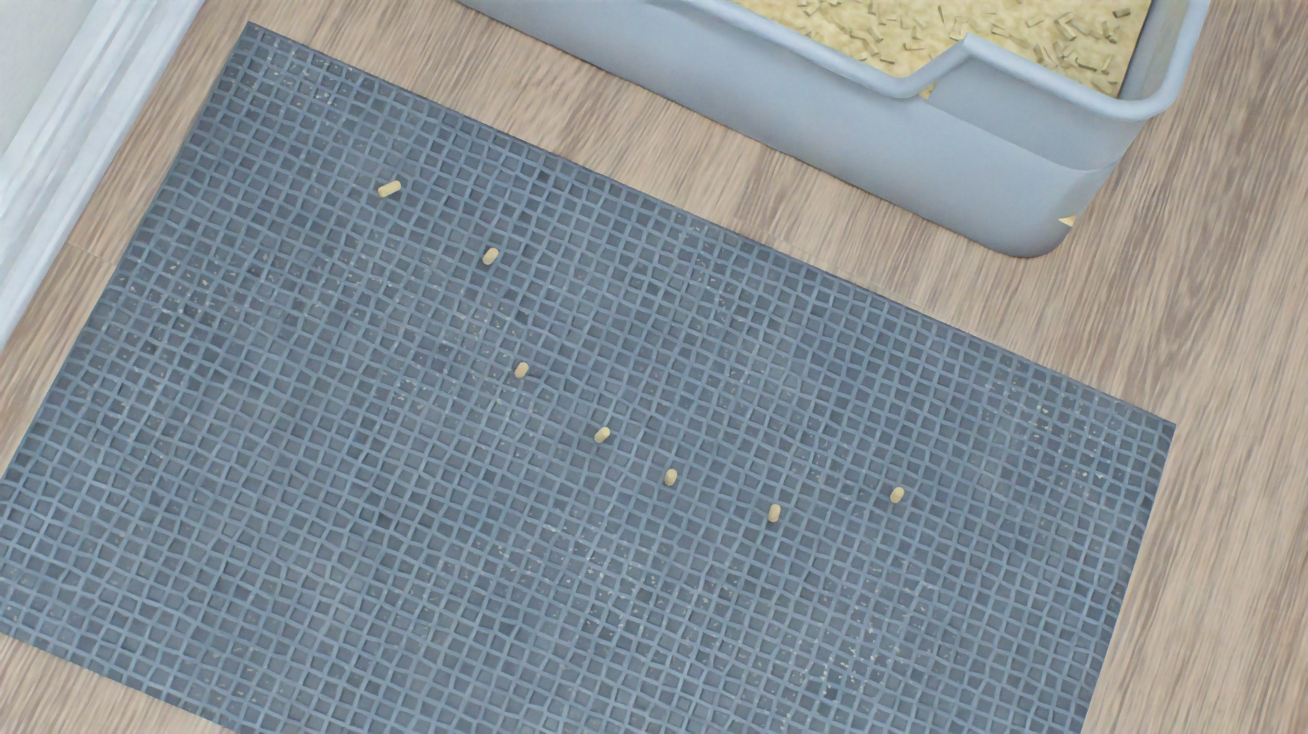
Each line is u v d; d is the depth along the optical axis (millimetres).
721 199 2071
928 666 1949
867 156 2069
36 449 1869
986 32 2121
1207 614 2019
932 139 2036
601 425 1969
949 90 1995
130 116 1966
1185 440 2074
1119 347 2094
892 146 2054
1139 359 2094
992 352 2062
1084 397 2064
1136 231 2140
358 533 1896
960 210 2080
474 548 1910
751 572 1949
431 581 1893
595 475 1953
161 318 1929
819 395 2017
